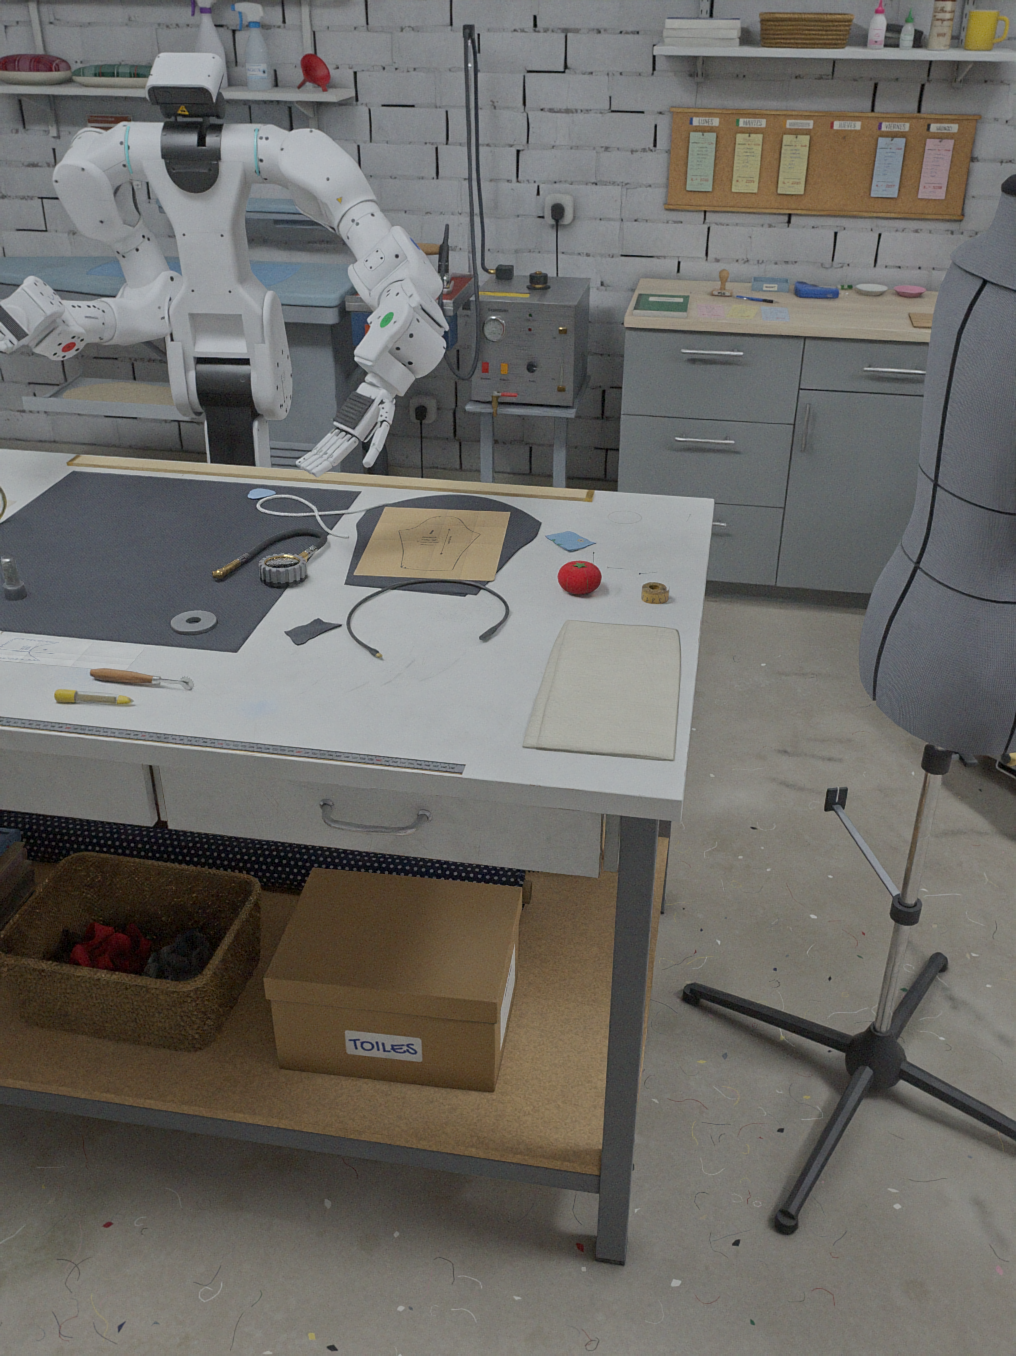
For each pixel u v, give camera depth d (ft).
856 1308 6.107
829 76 11.731
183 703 5.306
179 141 7.524
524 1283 6.210
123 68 12.218
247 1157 6.852
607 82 12.074
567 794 4.798
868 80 11.687
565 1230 6.471
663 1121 7.086
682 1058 7.495
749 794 9.888
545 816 5.091
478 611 6.080
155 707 5.276
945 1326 6.030
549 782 4.814
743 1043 7.603
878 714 10.960
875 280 12.536
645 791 4.766
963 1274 6.270
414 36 12.174
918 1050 7.564
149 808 5.438
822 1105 7.194
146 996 6.421
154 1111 6.395
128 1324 6.008
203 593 6.222
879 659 5.898
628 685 5.432
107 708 5.266
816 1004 7.893
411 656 5.680
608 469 13.986
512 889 6.819
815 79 11.761
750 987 8.020
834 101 11.820
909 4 11.339
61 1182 6.703
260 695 5.369
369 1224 6.494
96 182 7.651
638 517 7.128
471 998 6.099
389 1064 6.414
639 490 12.339
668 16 11.716
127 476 7.617
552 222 12.647
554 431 12.546
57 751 5.131
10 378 14.709
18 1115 7.089
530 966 7.235
